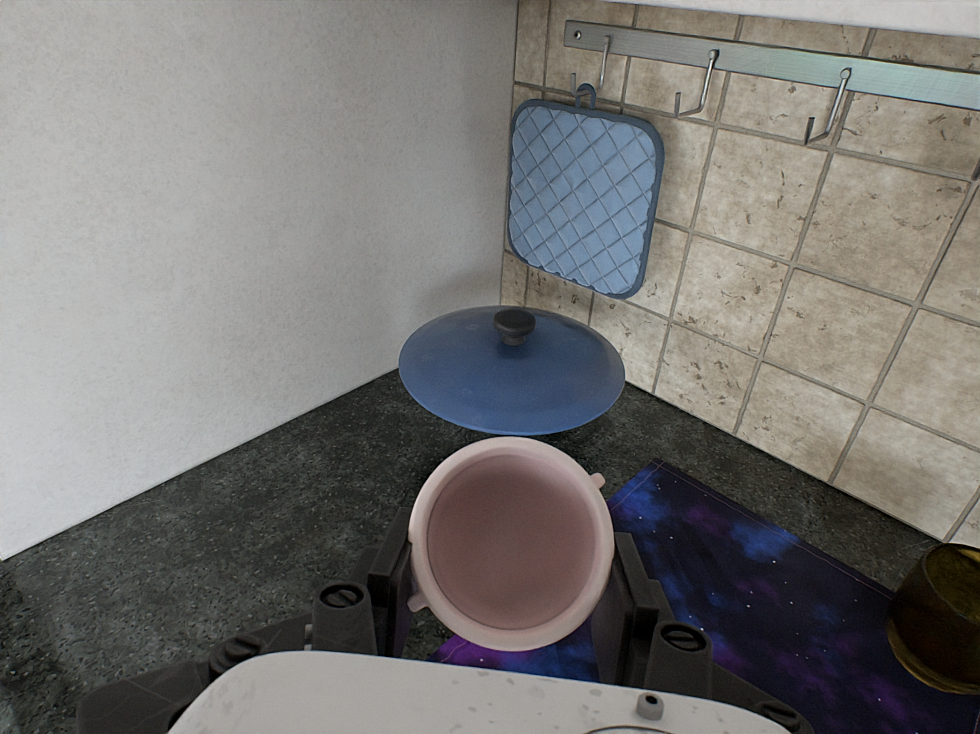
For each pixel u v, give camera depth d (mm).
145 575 500
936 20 191
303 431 655
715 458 644
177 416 568
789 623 485
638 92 598
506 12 649
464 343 586
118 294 485
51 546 520
